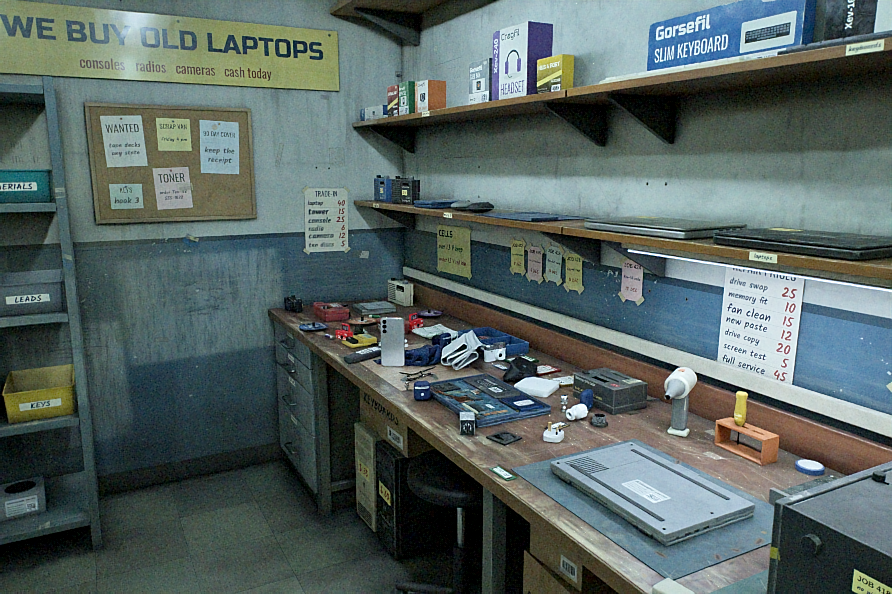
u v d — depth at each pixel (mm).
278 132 3048
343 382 2743
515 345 2375
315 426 2729
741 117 1635
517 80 2021
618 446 1545
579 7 2111
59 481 2801
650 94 1728
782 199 1559
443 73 2911
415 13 3034
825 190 1468
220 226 2998
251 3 2907
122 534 2642
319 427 2683
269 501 2894
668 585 1057
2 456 2753
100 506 2859
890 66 1255
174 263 2934
